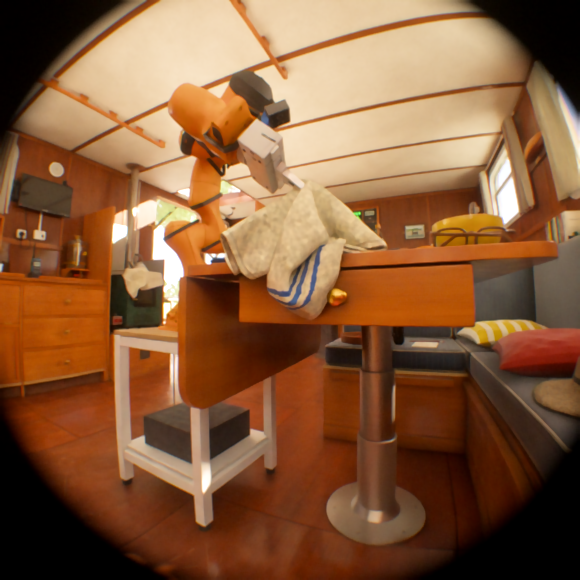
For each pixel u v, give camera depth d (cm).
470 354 111.8
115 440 119.4
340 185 331.7
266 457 101.4
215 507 80.4
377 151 254.0
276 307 48.2
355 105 191.8
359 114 202.0
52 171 217.2
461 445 108.2
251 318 49.9
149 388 202.8
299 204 41.9
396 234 363.3
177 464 80.0
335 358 133.1
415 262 39.9
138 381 219.9
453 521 69.5
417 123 210.1
